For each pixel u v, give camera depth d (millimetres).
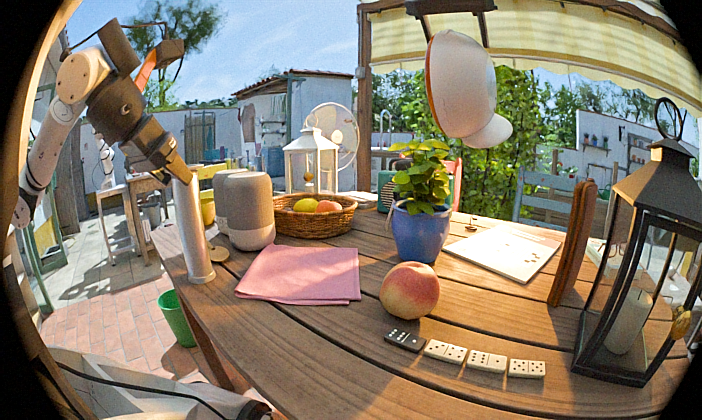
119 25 134
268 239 535
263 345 266
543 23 930
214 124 4918
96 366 104
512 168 1374
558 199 1342
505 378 200
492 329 287
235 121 6133
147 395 168
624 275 135
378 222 747
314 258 505
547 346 232
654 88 530
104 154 1451
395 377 227
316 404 190
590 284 337
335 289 397
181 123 4892
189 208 355
